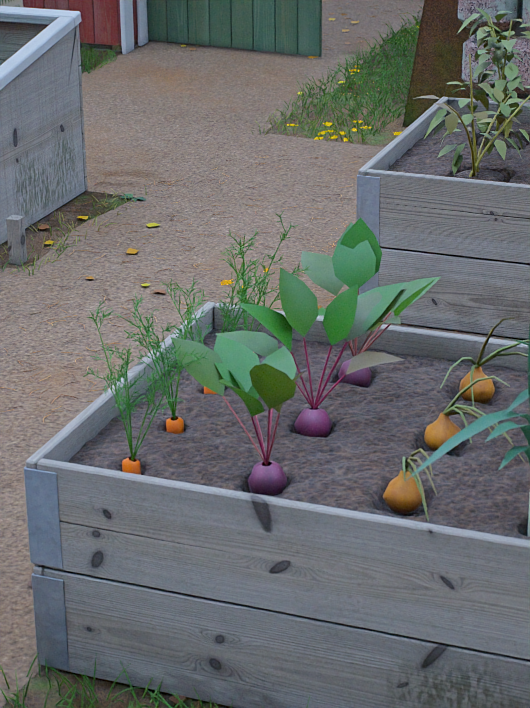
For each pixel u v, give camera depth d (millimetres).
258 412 2872
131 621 3009
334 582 2825
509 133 5024
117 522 2941
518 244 4422
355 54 7513
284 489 3025
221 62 7406
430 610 2778
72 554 3002
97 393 4235
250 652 2940
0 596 3355
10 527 3611
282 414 3242
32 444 3976
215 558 2894
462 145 4481
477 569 2718
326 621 2868
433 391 3333
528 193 4363
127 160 6071
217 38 7626
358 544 2781
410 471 2829
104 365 4395
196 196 5680
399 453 3083
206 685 3001
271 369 2806
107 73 7250
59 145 5528
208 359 2999
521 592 2704
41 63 5346
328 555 2810
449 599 2757
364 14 8273
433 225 4488
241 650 2945
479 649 2771
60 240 5239
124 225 5415
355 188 5739
